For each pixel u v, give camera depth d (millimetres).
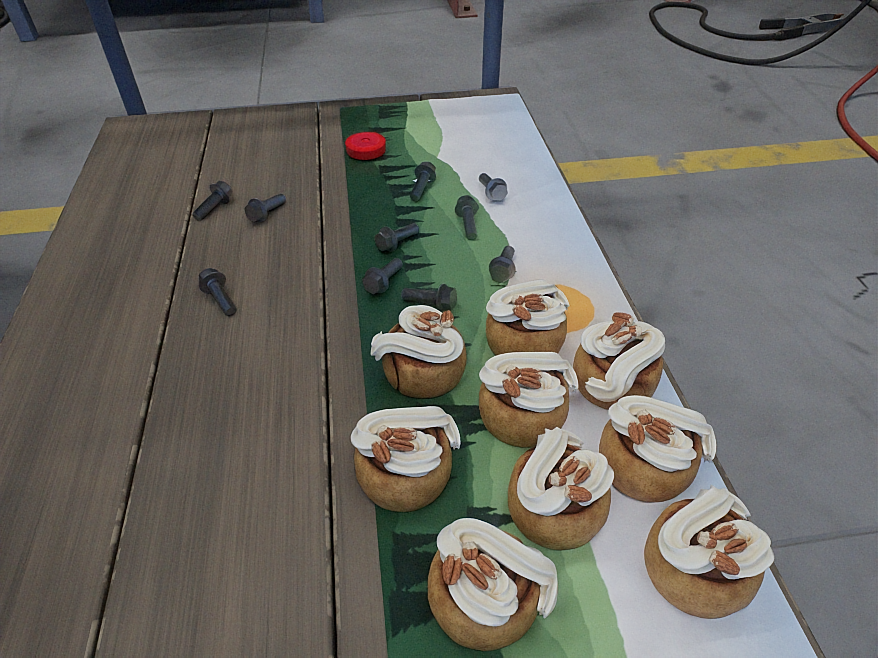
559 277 629
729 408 761
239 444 494
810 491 682
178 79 1433
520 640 389
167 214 714
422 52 1527
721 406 764
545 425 467
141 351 565
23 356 562
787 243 987
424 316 512
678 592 384
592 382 491
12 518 451
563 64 1469
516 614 363
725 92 1359
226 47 1558
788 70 1434
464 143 819
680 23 1643
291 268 645
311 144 822
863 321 864
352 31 1626
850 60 1470
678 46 1537
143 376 544
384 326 583
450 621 367
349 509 453
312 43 1573
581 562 423
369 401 521
